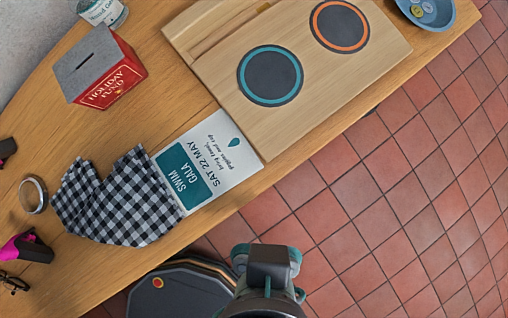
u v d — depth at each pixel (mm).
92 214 395
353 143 1078
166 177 382
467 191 991
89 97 327
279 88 328
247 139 362
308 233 1141
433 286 1052
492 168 952
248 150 361
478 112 947
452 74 959
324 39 313
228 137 364
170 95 374
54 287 439
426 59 308
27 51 383
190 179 377
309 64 321
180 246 389
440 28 275
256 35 329
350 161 1086
